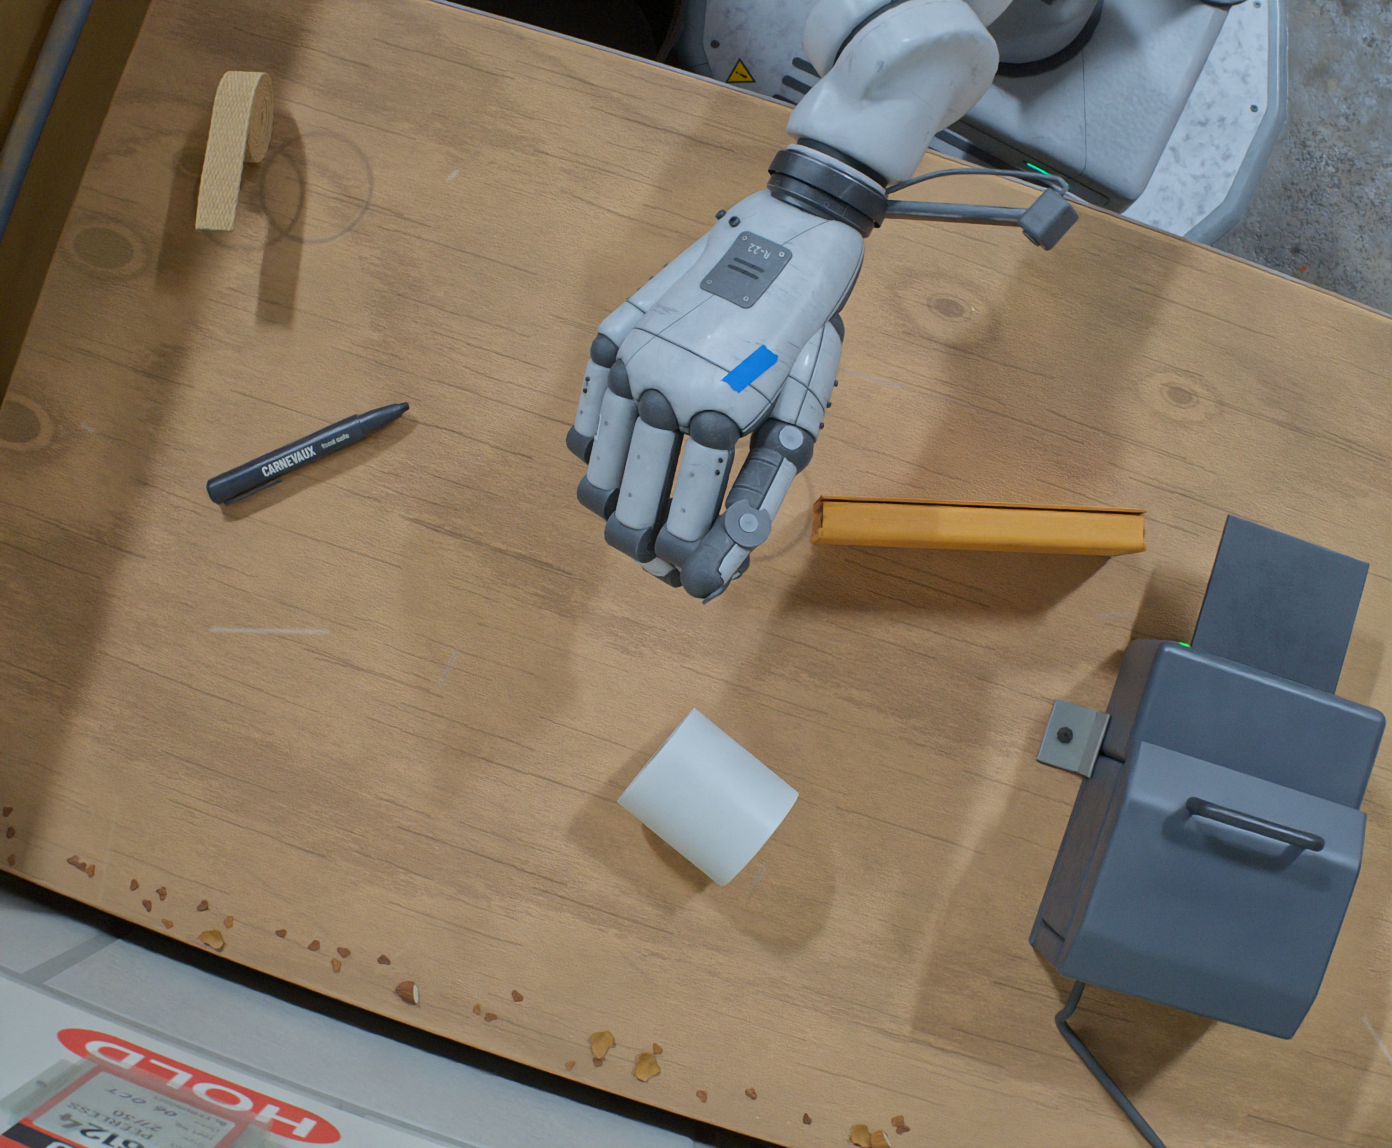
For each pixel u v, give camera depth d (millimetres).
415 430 1158
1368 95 2102
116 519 1155
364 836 1147
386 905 1145
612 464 960
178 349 1160
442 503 1156
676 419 928
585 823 1148
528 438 1158
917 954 1145
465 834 1147
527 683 1151
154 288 1161
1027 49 1527
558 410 1159
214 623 1152
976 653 1153
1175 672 1053
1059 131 1570
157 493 1156
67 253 1162
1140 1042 1142
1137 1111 1134
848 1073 1141
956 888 1147
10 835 1145
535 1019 1142
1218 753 1051
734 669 1152
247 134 1108
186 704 1150
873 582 1155
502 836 1147
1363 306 1165
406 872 1146
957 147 1831
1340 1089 1141
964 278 1163
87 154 1737
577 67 1168
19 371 1159
